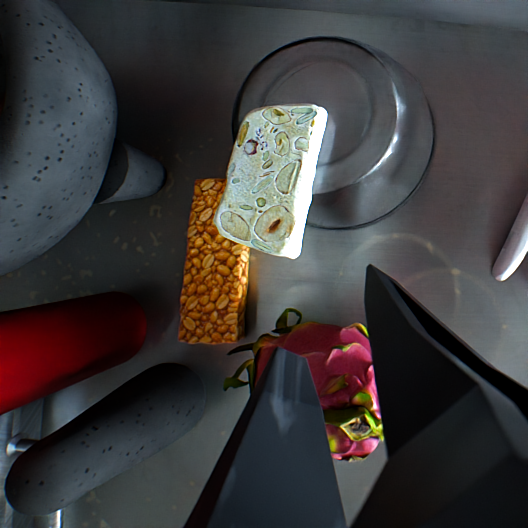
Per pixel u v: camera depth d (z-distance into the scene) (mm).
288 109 190
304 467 70
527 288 270
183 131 249
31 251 144
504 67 305
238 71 265
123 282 220
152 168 219
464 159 282
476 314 260
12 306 201
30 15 136
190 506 197
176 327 221
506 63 306
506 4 275
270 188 180
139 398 165
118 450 141
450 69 296
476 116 291
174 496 197
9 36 130
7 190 121
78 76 150
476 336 256
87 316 177
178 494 197
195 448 206
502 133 292
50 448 119
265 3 273
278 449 68
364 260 254
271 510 58
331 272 248
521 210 267
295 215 180
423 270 260
